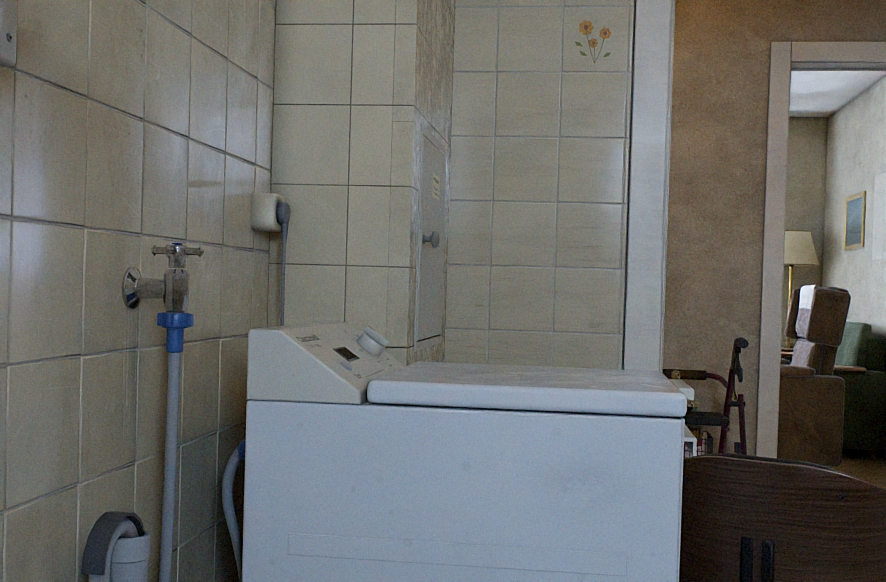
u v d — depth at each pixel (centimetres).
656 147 230.3
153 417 138.9
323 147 186.1
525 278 234.9
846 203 755.8
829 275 805.3
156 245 138.0
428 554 133.9
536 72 234.1
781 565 170.1
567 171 233.4
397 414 134.3
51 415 111.9
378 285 185.2
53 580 113.5
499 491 132.8
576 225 233.3
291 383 136.0
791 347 813.3
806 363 565.1
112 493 127.3
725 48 417.2
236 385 172.3
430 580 134.1
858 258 722.6
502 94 235.0
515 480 132.5
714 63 417.8
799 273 832.6
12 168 102.9
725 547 174.5
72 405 116.5
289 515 136.3
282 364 136.1
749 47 416.0
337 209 185.9
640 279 231.2
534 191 234.4
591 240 232.9
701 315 419.9
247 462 136.9
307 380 135.7
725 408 389.2
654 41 230.0
